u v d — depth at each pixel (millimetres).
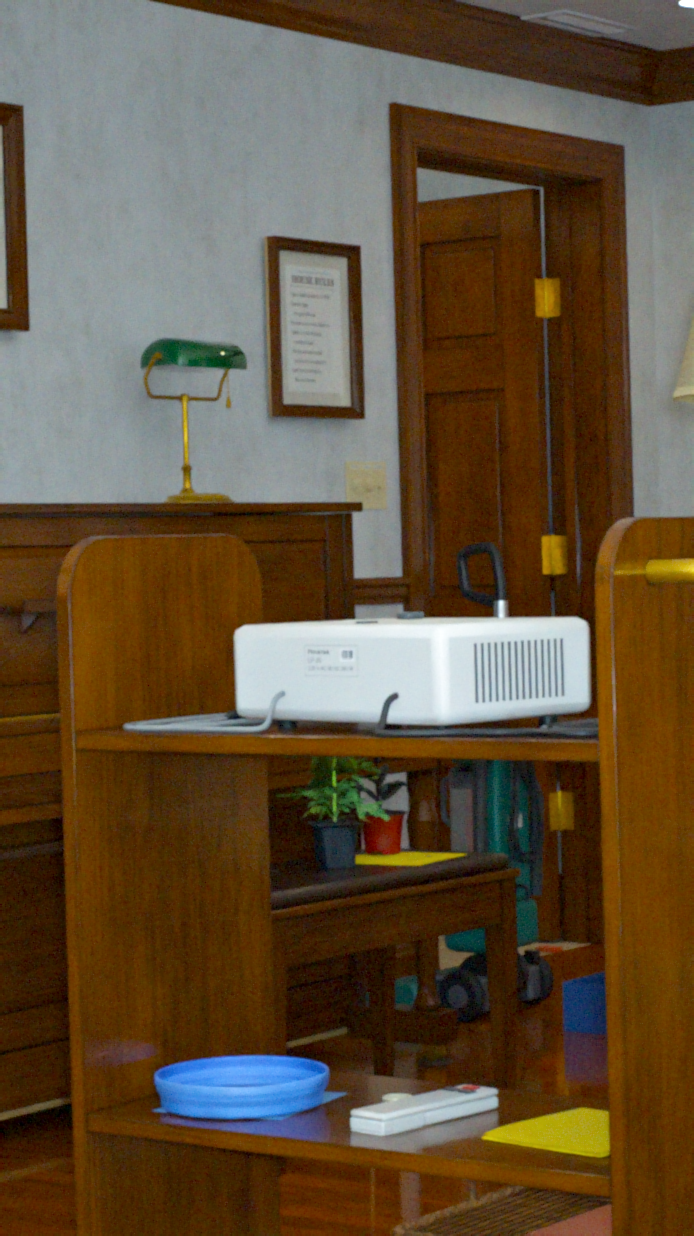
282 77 6657
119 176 6194
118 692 3015
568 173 7636
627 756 2589
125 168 6210
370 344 6923
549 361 7889
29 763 5030
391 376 6991
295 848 6059
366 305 6912
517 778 6634
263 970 3206
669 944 2645
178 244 6350
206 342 6142
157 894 3062
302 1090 2928
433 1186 4903
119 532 5590
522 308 7871
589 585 7830
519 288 7875
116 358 6180
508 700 2778
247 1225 3179
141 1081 3038
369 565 6910
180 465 6348
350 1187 4913
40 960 5424
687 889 2673
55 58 6034
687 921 2672
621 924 2578
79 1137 2972
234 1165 3161
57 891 5464
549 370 7890
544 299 7876
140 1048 3037
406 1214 4700
